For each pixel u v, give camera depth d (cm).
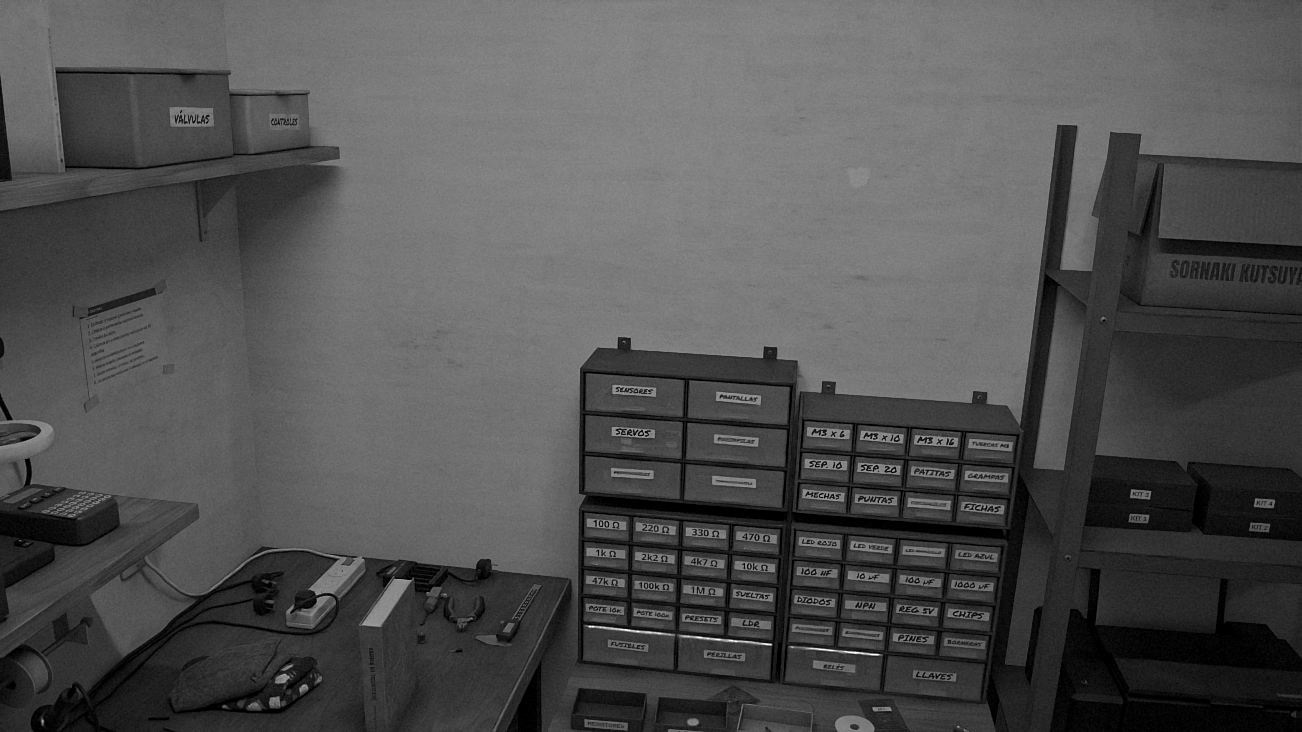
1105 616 179.9
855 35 167.5
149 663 165.2
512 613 186.1
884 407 176.2
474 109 180.0
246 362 199.0
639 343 186.7
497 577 199.6
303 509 206.3
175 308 174.4
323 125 184.8
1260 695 153.8
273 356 198.4
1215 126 162.7
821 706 177.5
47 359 144.1
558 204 182.2
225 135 148.0
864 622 178.3
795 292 180.1
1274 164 157.1
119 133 127.3
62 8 141.4
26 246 138.4
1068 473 146.3
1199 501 157.2
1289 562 145.5
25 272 138.5
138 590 168.7
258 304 196.0
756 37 169.9
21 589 113.0
